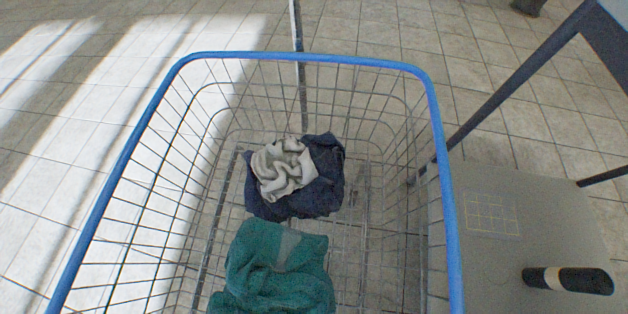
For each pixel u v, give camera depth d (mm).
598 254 584
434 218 667
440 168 305
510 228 637
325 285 377
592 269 403
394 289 785
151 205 953
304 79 505
